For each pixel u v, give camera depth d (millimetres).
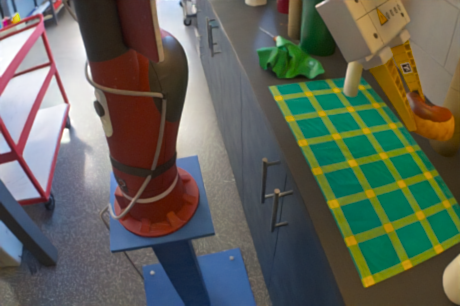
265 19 1148
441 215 517
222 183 1829
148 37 372
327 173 607
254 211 1265
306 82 829
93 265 1452
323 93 793
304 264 686
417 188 568
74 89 2623
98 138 2133
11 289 1284
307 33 902
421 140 666
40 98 1595
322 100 772
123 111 494
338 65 898
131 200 637
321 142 668
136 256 1502
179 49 522
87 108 2397
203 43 2168
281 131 696
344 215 537
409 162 618
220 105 1784
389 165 615
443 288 412
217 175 1872
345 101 769
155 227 671
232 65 1165
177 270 917
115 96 472
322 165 622
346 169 612
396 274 447
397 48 334
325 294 567
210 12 1511
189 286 1027
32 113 1470
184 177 756
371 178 593
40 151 1743
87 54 428
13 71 1254
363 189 575
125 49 440
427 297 407
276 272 1025
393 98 319
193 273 956
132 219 685
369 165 617
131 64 463
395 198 555
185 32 3301
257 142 977
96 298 1321
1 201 1031
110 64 436
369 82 835
